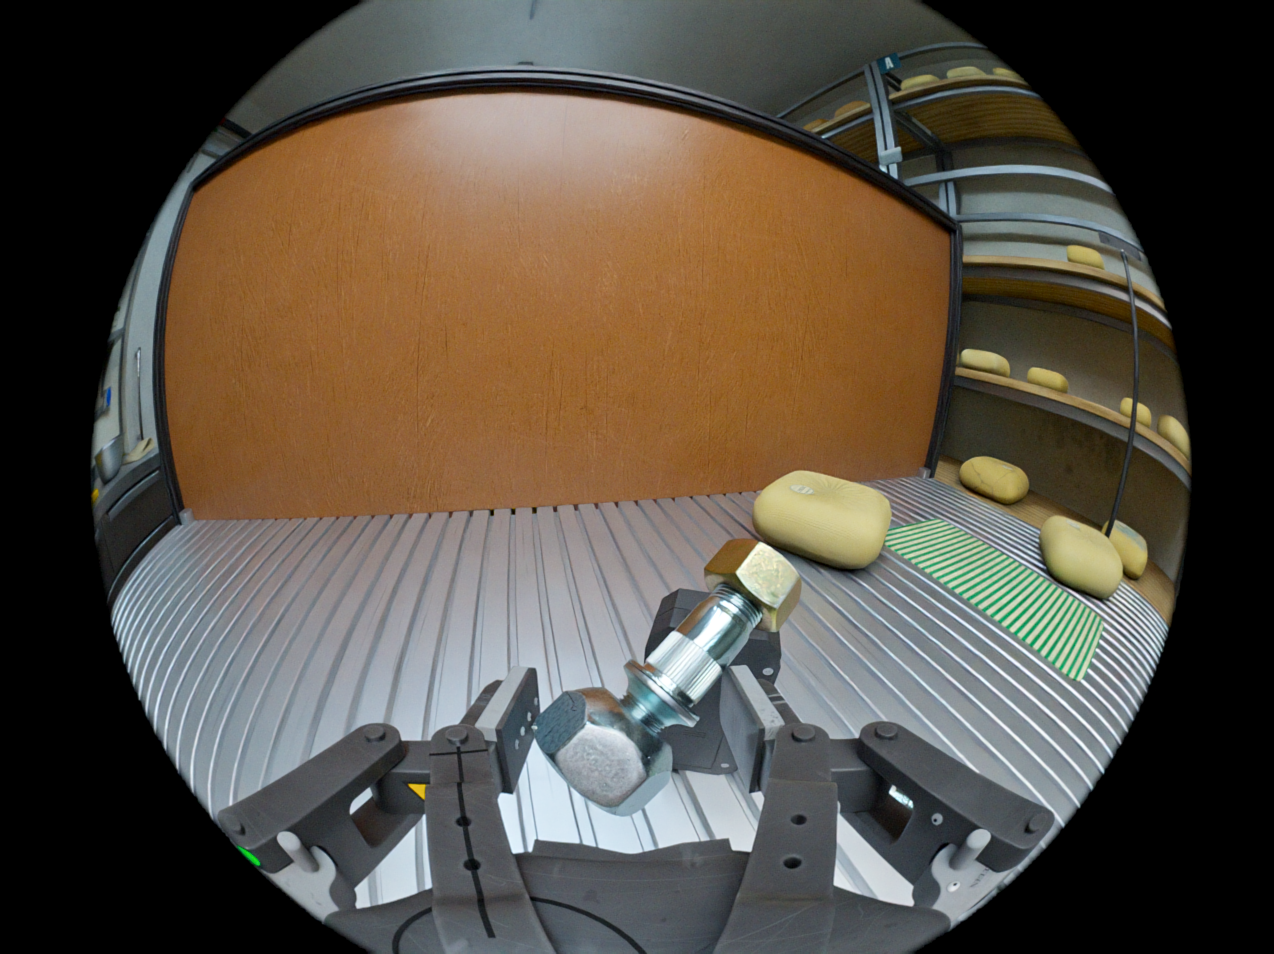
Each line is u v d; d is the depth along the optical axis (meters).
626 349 0.592
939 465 1.099
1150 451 0.270
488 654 0.315
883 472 0.869
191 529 0.382
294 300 0.399
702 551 0.523
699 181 0.523
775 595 0.110
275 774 0.131
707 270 0.582
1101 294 0.351
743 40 1.007
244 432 0.426
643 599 0.423
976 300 0.979
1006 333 0.948
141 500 0.378
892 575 0.469
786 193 0.566
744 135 0.507
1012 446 0.992
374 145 0.352
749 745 0.078
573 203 0.488
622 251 0.536
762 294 0.623
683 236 0.552
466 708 0.254
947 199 0.983
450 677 0.281
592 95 0.422
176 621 0.197
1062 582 0.371
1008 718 0.200
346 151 0.337
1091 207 0.327
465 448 0.568
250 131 0.577
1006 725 0.194
